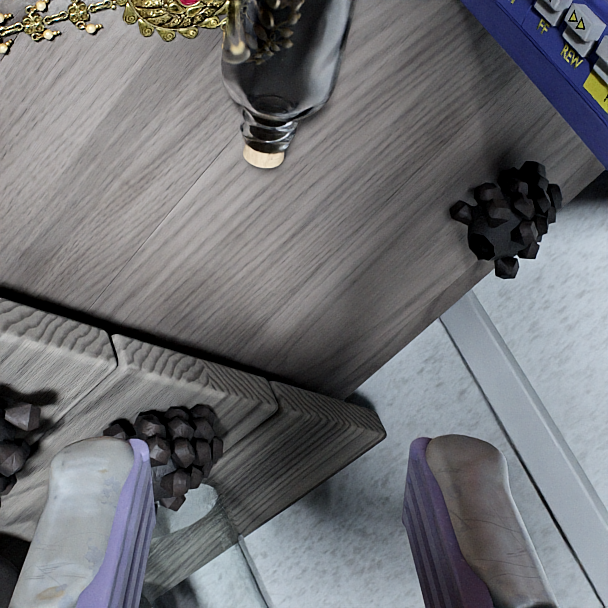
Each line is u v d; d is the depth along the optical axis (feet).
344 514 1.896
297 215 1.260
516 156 1.353
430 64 1.112
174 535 1.661
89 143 0.998
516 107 1.253
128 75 0.941
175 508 1.180
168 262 1.231
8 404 1.010
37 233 1.081
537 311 1.658
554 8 0.848
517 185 1.284
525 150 1.349
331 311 1.511
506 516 0.340
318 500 1.955
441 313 1.676
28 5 0.813
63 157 0.999
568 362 1.592
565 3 0.846
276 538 2.023
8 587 1.238
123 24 0.884
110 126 0.990
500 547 0.320
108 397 1.172
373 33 1.031
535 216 1.289
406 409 1.834
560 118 1.316
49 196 1.039
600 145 0.843
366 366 1.732
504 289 1.720
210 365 1.314
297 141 1.135
